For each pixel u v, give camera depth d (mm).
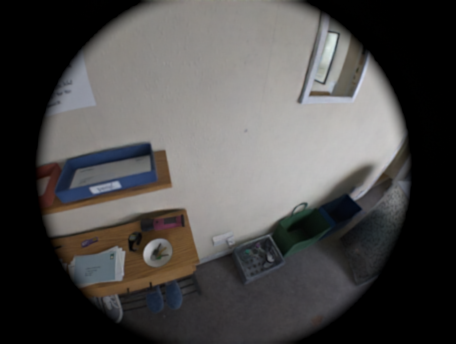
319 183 1158
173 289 969
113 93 375
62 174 375
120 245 604
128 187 401
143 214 704
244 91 500
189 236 656
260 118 590
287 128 673
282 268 1324
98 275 503
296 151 800
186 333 955
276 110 591
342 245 1451
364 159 1216
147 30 316
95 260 540
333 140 859
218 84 458
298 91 568
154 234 652
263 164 773
